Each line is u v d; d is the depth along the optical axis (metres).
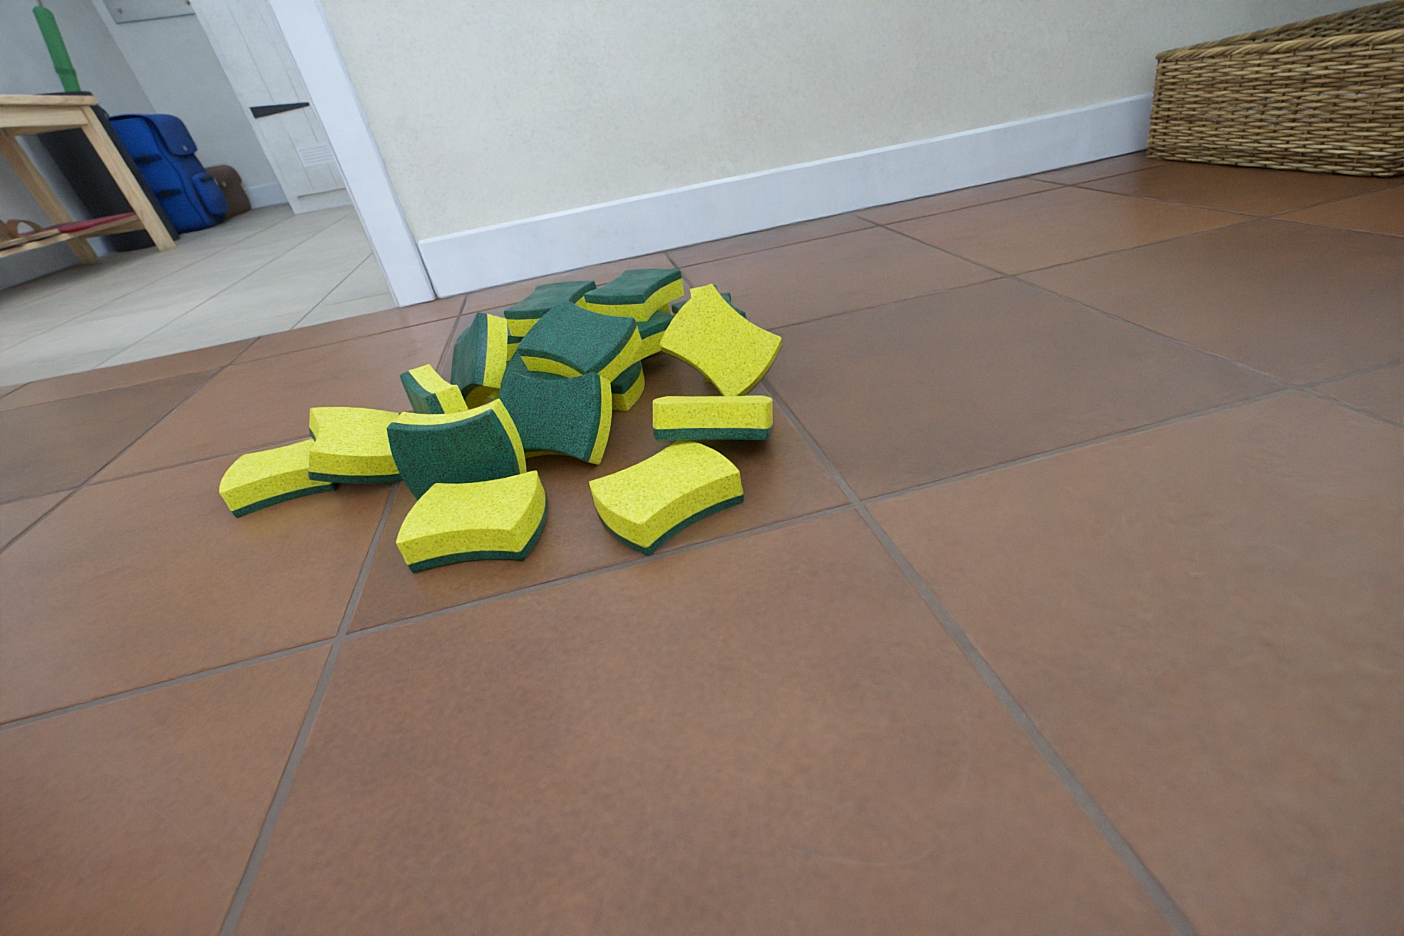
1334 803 0.229
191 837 0.286
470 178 0.976
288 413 0.712
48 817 0.308
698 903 0.232
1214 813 0.232
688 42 0.948
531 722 0.311
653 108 0.982
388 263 0.997
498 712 0.319
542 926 0.233
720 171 1.048
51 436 0.763
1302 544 0.331
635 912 0.232
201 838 0.285
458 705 0.326
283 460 0.547
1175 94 1.033
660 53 0.947
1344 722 0.252
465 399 0.611
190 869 0.274
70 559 0.511
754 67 0.983
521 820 0.269
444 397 0.507
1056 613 0.318
